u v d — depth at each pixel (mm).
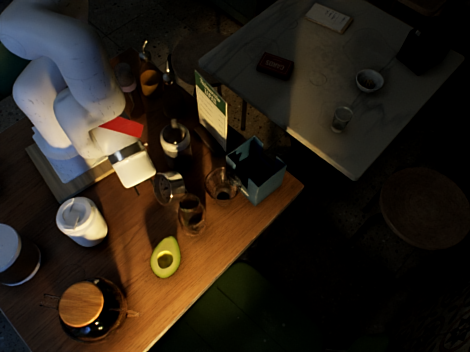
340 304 1560
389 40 1228
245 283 1150
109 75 636
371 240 1689
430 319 1209
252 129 1958
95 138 746
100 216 839
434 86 1141
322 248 1669
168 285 855
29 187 964
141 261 880
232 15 2201
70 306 716
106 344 798
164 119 1067
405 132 1960
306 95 1119
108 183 972
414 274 1399
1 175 979
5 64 1141
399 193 1297
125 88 951
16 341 1482
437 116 2010
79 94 636
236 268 1176
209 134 1024
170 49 2211
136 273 867
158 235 909
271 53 1196
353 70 1167
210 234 912
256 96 1115
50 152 909
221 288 1146
